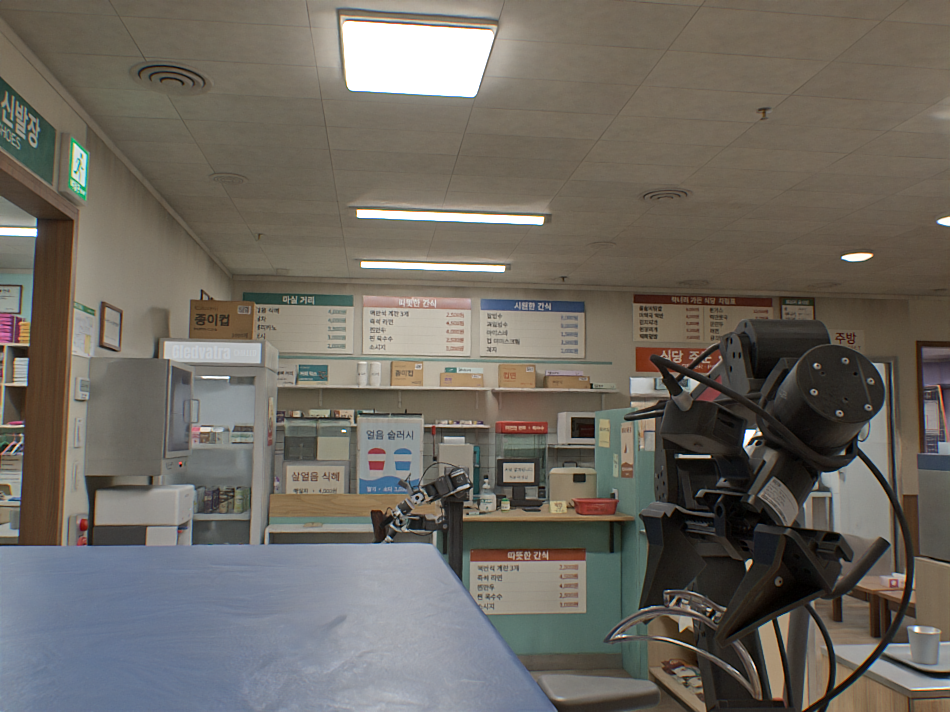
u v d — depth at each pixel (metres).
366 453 5.087
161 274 4.752
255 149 3.921
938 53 2.864
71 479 3.391
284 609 0.507
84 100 3.345
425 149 3.905
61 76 3.117
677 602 0.580
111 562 0.677
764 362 0.659
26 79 2.875
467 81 2.992
